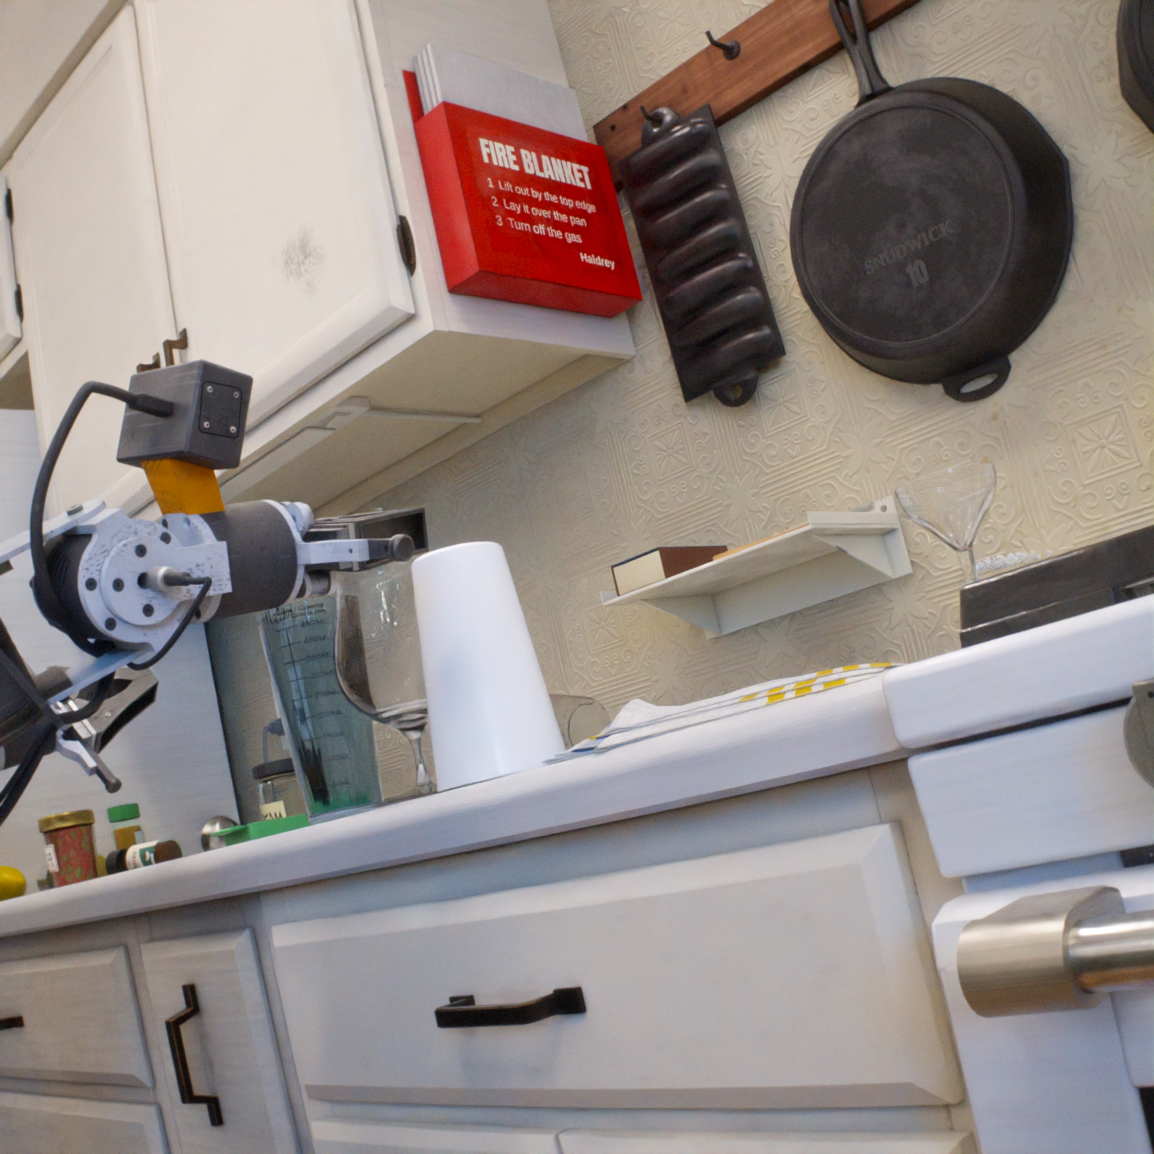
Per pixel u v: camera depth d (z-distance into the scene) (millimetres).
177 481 603
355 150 1329
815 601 1334
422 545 732
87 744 987
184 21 1599
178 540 617
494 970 757
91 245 1792
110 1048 1154
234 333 1517
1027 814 501
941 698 516
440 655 810
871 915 577
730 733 620
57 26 1858
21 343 2013
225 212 1528
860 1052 582
